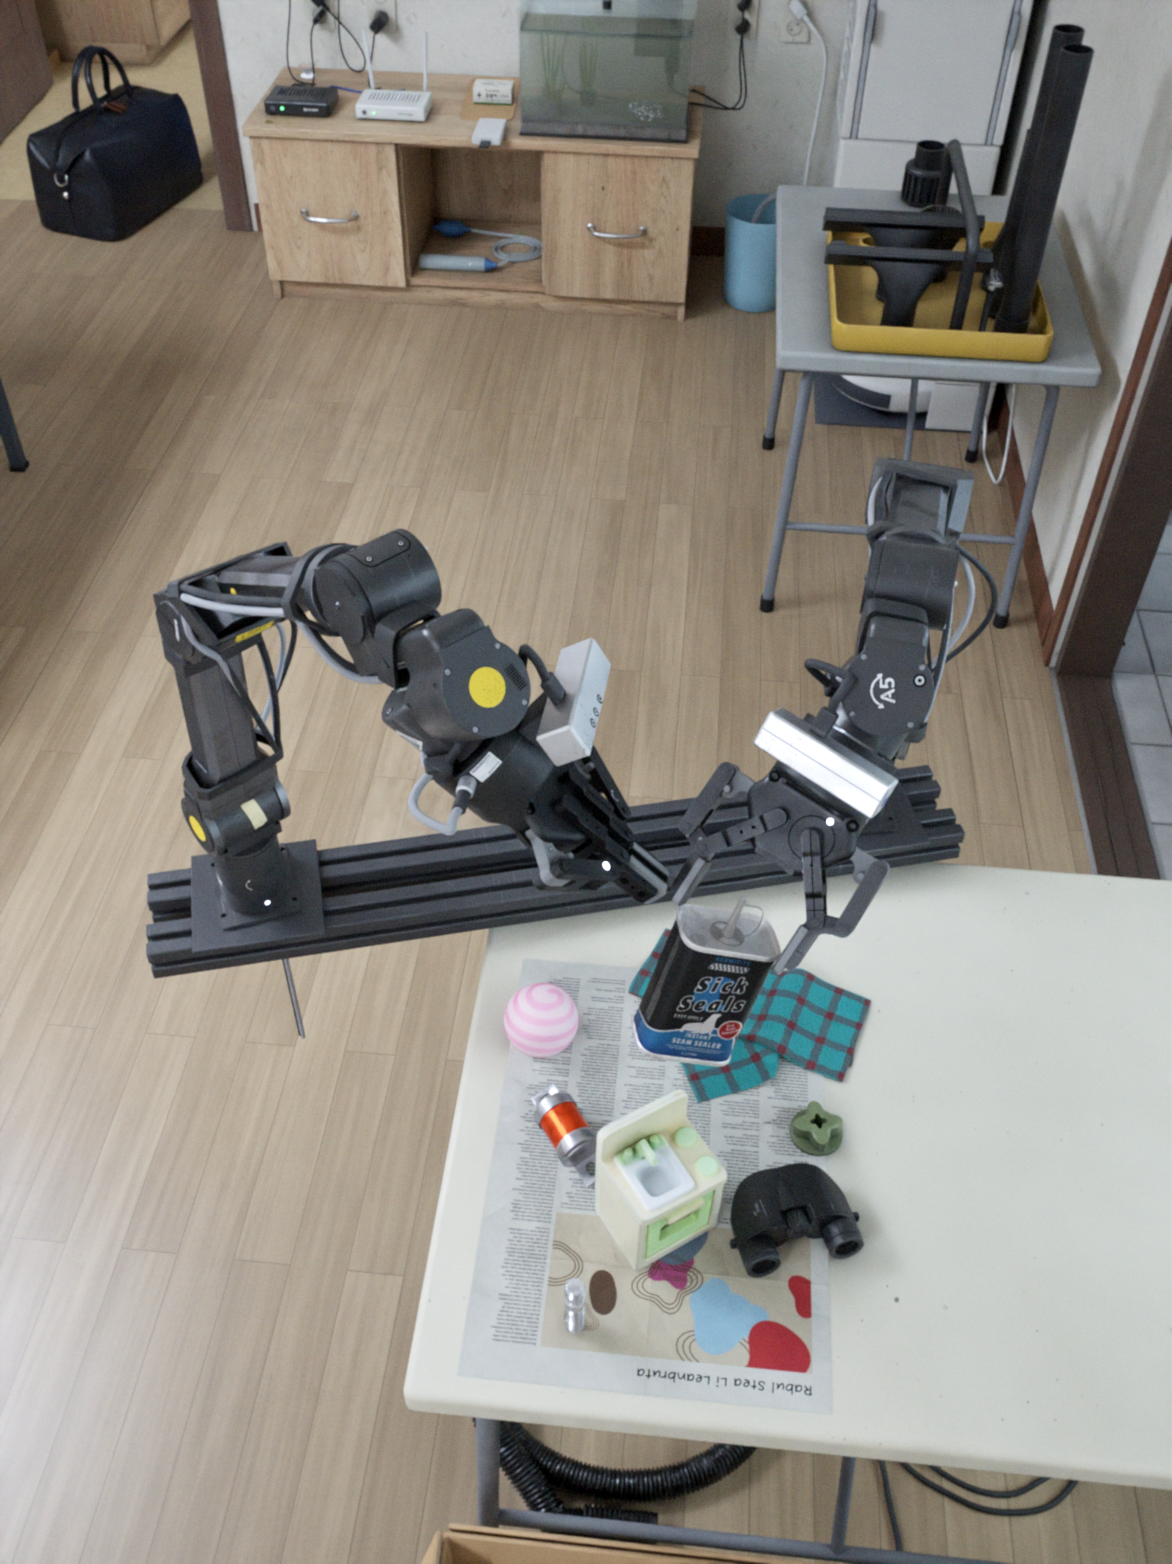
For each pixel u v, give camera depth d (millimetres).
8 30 4437
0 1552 1597
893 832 1485
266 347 3549
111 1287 1818
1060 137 2151
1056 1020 1375
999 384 3323
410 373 3466
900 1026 1368
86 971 2173
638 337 3607
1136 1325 1161
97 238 3954
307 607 918
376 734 2555
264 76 3723
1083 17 2825
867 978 1408
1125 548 2471
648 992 1023
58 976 2166
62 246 3939
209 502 3066
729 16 3505
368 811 2419
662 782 2476
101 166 3820
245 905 1381
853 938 1444
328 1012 2124
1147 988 1403
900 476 1130
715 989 990
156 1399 1719
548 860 892
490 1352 1139
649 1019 1012
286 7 3598
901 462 1173
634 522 3031
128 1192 1912
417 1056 2071
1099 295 2556
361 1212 1895
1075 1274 1191
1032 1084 1323
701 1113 1297
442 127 3403
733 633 2769
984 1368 1135
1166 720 2605
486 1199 1234
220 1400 1719
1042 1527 1628
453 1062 2064
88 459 3180
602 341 3590
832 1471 1669
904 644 887
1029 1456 1088
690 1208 1152
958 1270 1193
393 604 851
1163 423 2297
